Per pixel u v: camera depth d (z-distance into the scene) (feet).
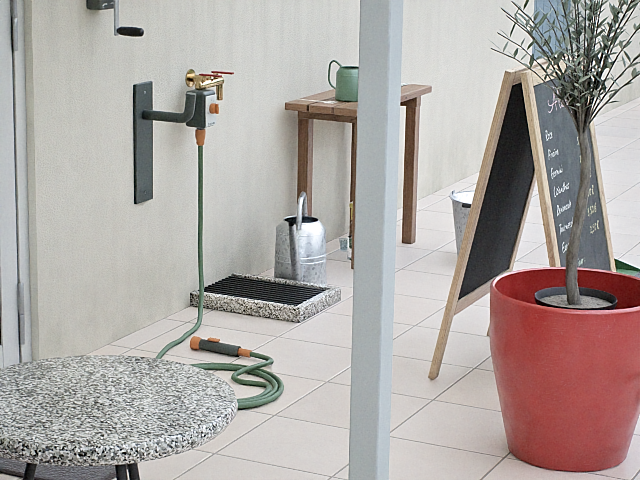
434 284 19.415
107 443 9.783
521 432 13.654
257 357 16.361
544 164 15.059
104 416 10.245
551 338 13.149
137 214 17.047
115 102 16.415
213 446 14.010
